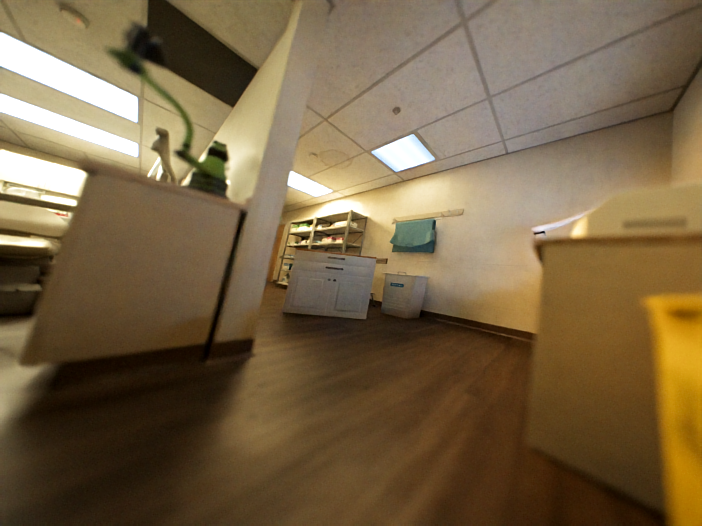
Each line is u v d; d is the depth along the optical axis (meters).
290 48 0.983
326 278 1.935
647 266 0.486
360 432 0.540
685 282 0.449
